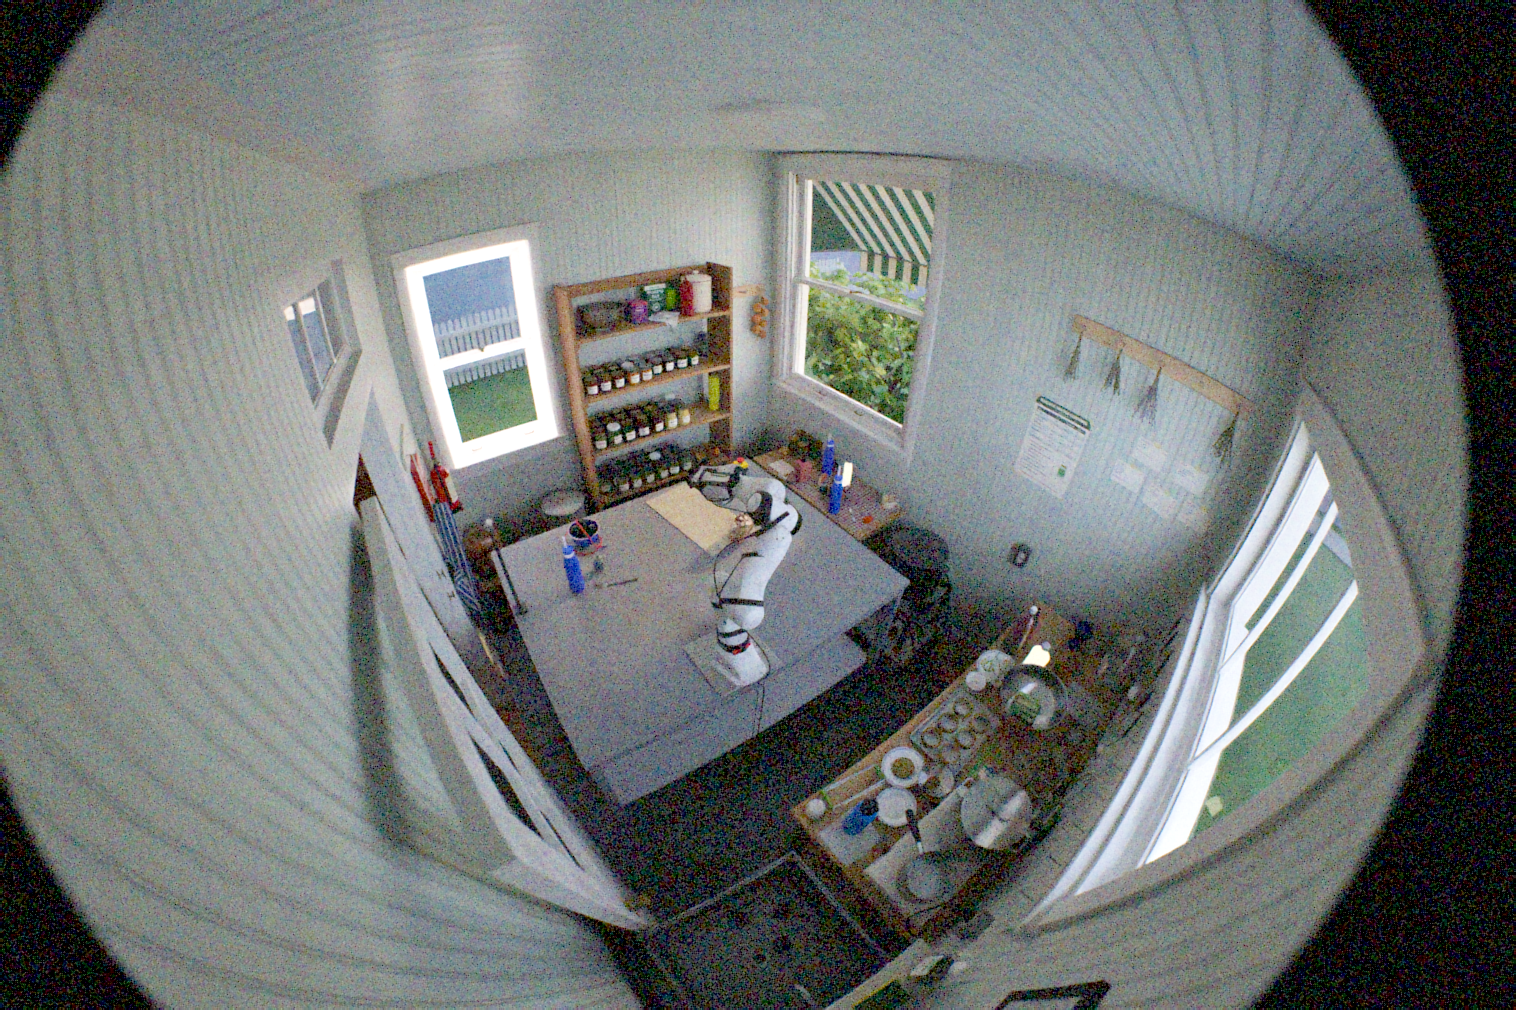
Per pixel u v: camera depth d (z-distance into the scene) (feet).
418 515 5.817
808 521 8.266
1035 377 6.044
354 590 2.282
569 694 5.532
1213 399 3.583
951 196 6.105
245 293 1.460
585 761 4.773
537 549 7.785
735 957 3.524
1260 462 3.108
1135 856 1.568
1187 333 3.715
